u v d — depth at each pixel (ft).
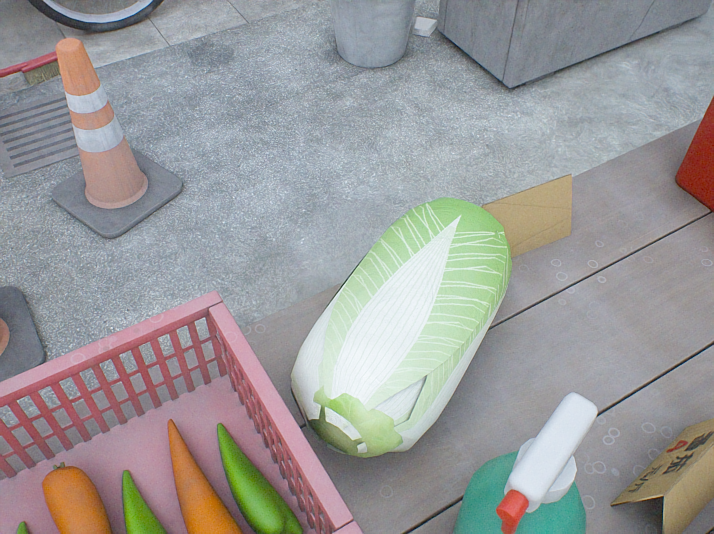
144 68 7.654
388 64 7.710
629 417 2.276
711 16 8.466
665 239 2.781
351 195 6.415
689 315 2.542
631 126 7.100
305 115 7.158
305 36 8.093
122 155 5.953
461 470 2.154
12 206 6.279
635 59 7.864
